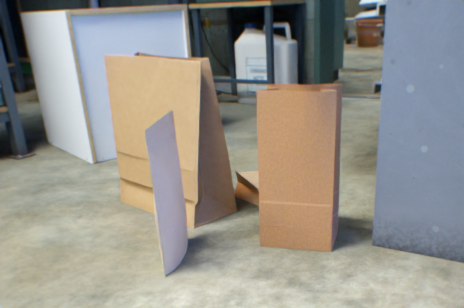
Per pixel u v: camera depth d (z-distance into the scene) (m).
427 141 1.009
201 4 2.632
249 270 1.080
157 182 0.995
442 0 0.902
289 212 1.130
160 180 1.002
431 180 1.035
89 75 1.775
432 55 0.944
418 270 1.049
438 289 0.978
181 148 1.254
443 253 1.082
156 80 1.262
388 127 1.038
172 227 1.059
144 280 1.061
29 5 3.790
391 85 1.003
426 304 0.933
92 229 1.318
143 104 1.308
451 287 0.983
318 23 2.743
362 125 2.251
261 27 2.925
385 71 0.998
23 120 2.694
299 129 1.046
